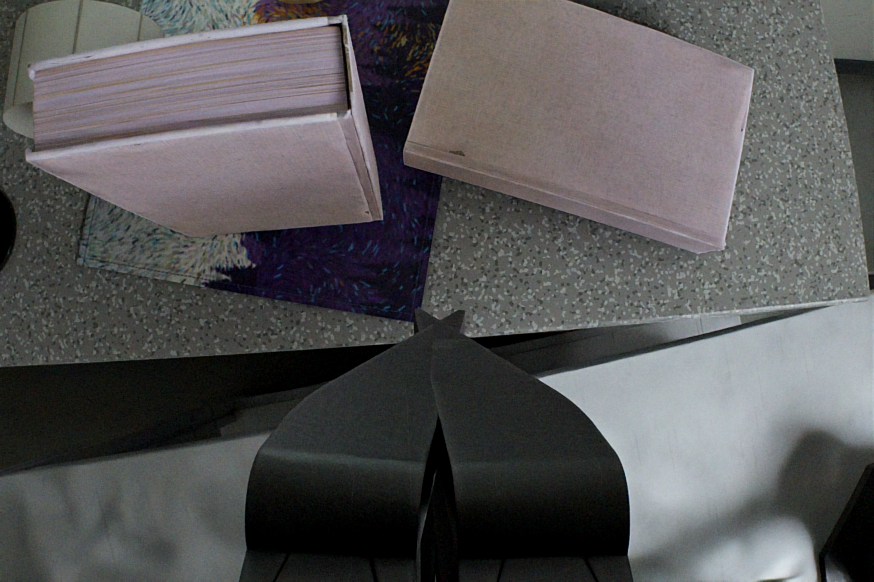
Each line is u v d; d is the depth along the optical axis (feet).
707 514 1.559
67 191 1.390
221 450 1.509
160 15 1.422
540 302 1.429
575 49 1.319
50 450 4.216
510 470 0.237
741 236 1.465
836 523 1.574
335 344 1.401
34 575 1.454
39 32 1.078
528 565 0.229
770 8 1.515
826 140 1.497
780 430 1.584
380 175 1.421
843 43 4.195
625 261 1.445
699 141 1.326
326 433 0.260
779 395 1.590
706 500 1.561
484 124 1.297
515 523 0.228
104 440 2.184
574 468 0.238
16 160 1.387
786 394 1.591
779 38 1.510
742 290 1.456
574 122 1.309
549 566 0.229
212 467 1.505
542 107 1.307
